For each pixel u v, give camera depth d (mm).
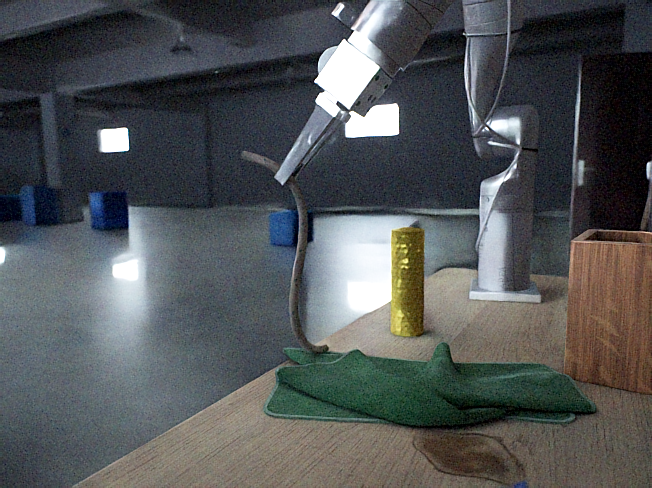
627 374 518
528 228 889
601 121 5275
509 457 403
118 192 9976
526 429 446
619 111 5243
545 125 10971
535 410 477
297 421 468
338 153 13584
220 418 476
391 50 523
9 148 21353
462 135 11884
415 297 696
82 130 18800
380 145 12950
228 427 459
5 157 21595
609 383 529
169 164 16789
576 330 541
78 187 11951
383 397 473
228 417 478
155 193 17306
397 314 706
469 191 11977
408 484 370
